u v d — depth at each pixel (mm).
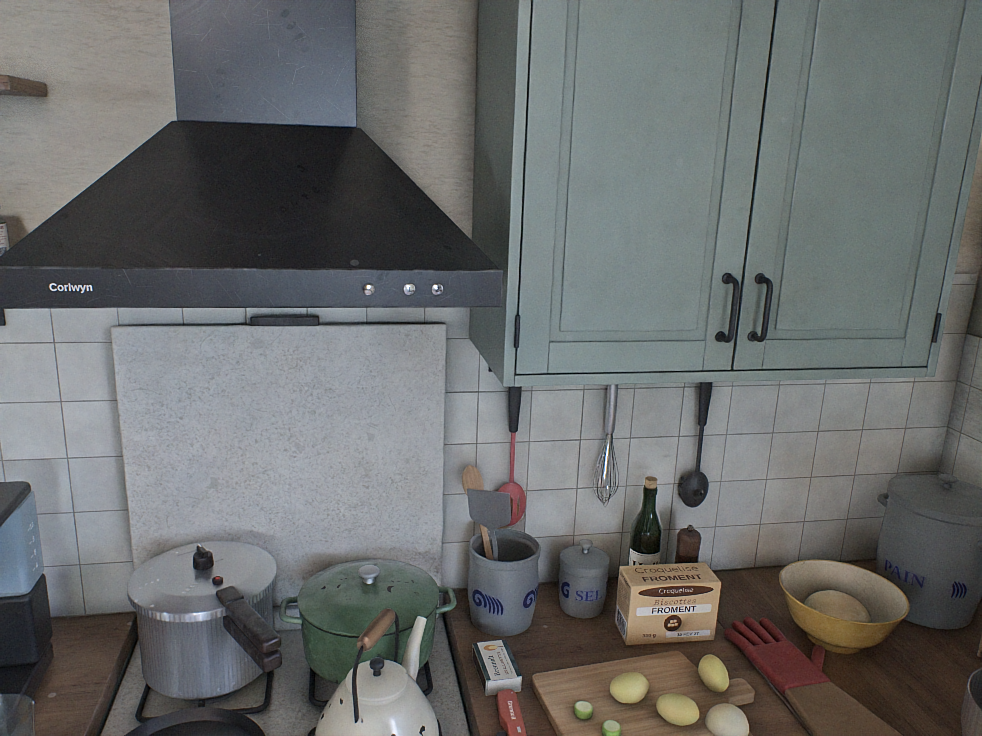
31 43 1263
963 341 1736
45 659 1347
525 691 1357
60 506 1463
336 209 1037
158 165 1043
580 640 1504
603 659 1450
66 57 1278
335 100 1143
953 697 1381
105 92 1302
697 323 1258
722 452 1697
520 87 1104
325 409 1477
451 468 1589
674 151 1172
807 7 1150
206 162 1060
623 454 1654
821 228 1250
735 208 1212
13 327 1365
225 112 1120
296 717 1336
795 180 1221
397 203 1062
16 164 1306
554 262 1187
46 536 1473
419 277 988
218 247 965
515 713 1273
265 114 1131
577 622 1561
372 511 1550
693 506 1680
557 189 1154
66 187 1329
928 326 1334
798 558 1811
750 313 1265
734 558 1777
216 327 1400
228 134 1104
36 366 1389
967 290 1703
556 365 1227
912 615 1593
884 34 1184
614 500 1679
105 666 1382
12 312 1358
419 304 998
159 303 939
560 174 1153
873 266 1285
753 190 1216
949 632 1572
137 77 1304
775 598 1672
